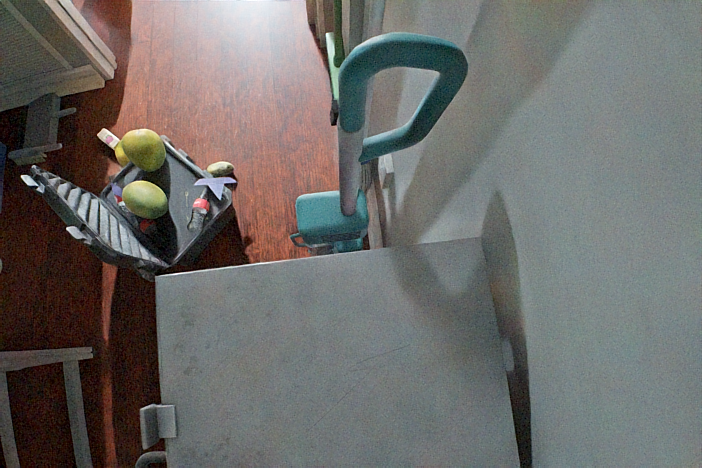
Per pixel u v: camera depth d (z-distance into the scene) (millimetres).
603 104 201
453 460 313
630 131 184
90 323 1321
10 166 1455
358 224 719
